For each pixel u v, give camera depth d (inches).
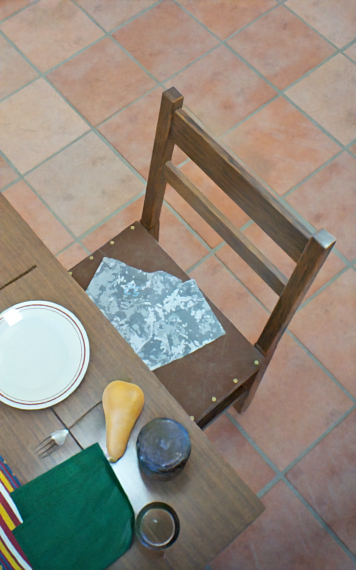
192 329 65.98
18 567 46.53
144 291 67.03
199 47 105.18
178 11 108.49
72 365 52.27
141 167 95.56
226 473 49.13
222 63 103.68
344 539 74.14
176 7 108.87
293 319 85.39
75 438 50.37
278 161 95.76
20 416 51.10
